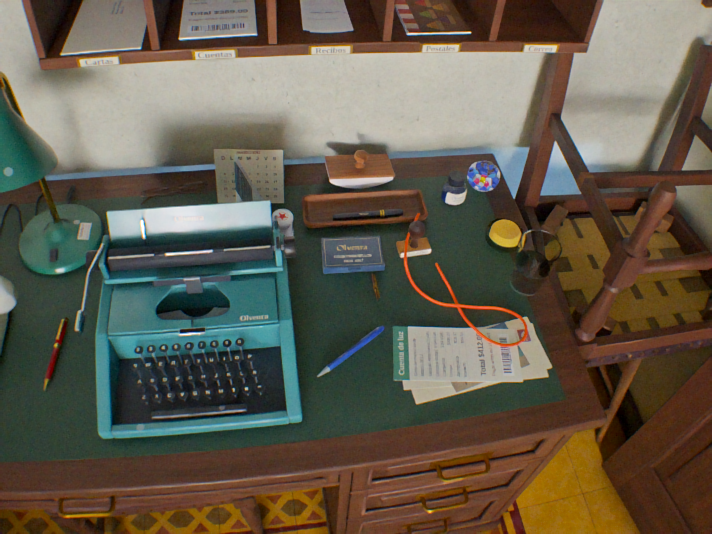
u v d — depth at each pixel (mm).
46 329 903
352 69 1139
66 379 849
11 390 818
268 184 1142
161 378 826
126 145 1149
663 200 797
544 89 1176
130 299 867
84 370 865
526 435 882
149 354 876
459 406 906
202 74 1074
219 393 834
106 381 800
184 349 883
